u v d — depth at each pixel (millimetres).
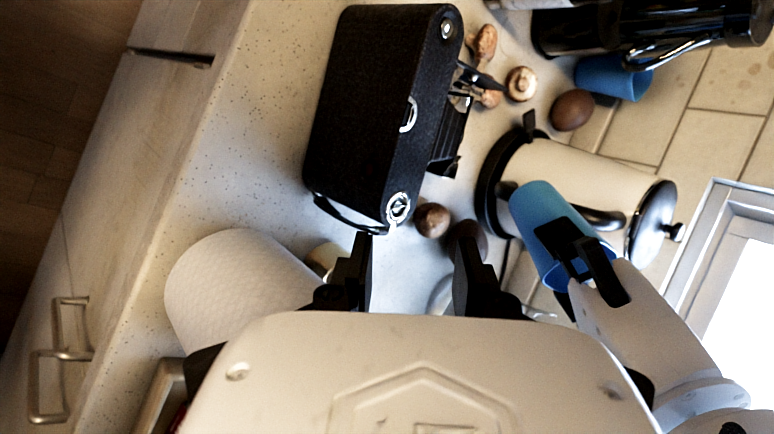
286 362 96
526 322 111
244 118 385
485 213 624
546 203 397
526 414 84
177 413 408
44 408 554
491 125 607
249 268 338
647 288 278
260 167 409
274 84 393
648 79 665
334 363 95
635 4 500
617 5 557
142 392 402
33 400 453
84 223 700
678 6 469
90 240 634
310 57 407
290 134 418
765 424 207
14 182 950
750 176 572
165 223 370
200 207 384
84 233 678
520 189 424
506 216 610
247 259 351
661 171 649
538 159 581
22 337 820
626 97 651
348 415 82
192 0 595
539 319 717
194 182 375
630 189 501
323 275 440
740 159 584
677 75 670
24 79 910
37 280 882
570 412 86
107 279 511
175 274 375
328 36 413
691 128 636
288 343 101
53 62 931
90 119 1002
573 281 308
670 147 649
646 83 666
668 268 608
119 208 564
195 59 577
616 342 263
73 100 972
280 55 389
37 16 894
